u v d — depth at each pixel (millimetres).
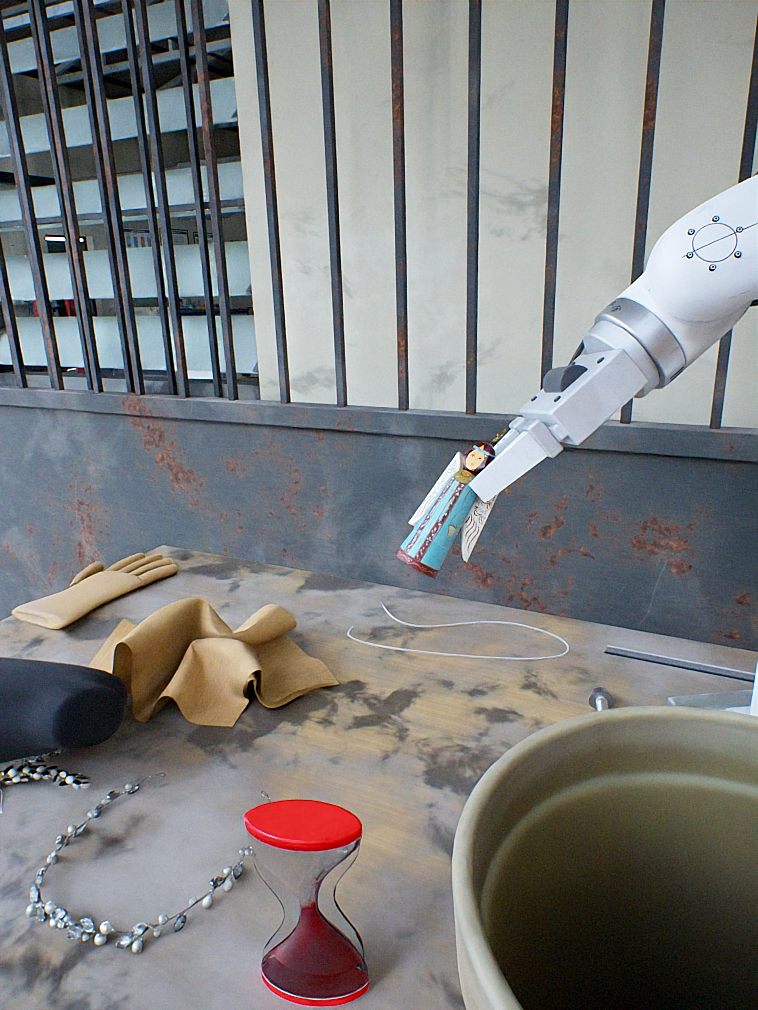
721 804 393
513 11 1002
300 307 1297
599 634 915
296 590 1074
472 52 971
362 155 1162
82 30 1361
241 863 564
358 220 1197
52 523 1691
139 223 12338
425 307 1188
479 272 1131
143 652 738
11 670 652
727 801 392
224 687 787
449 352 1192
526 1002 354
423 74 1082
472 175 1018
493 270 1120
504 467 537
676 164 967
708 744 393
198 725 750
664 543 1052
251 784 659
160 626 764
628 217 1012
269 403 1290
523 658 859
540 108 1023
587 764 392
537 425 522
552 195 978
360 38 1109
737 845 391
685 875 401
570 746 384
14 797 651
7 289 1530
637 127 975
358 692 802
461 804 626
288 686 795
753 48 894
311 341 1307
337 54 1132
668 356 516
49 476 1645
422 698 786
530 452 532
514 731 724
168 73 11429
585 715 391
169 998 463
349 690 806
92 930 497
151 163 12427
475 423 1113
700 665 833
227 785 658
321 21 1052
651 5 928
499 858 347
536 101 1022
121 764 692
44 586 1778
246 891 543
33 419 1612
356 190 1184
